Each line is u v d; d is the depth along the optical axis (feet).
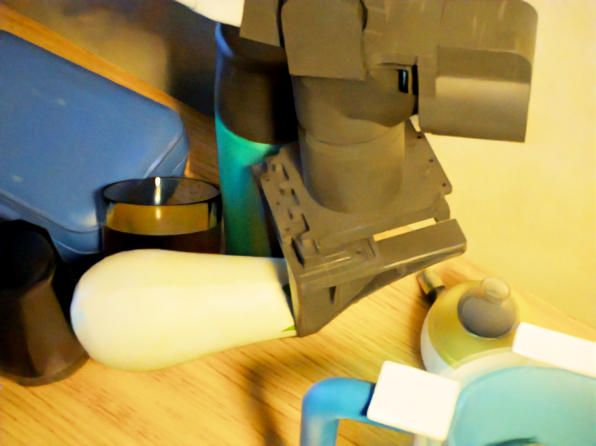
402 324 2.764
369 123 1.846
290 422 2.614
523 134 1.772
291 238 2.029
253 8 1.641
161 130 2.792
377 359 2.709
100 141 2.770
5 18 3.339
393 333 2.749
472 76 1.737
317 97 1.811
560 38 2.257
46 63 2.914
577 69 2.291
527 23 1.718
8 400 2.640
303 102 1.850
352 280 2.030
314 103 1.827
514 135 1.780
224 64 2.136
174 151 2.809
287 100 2.152
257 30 1.678
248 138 2.250
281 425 2.610
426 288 2.778
